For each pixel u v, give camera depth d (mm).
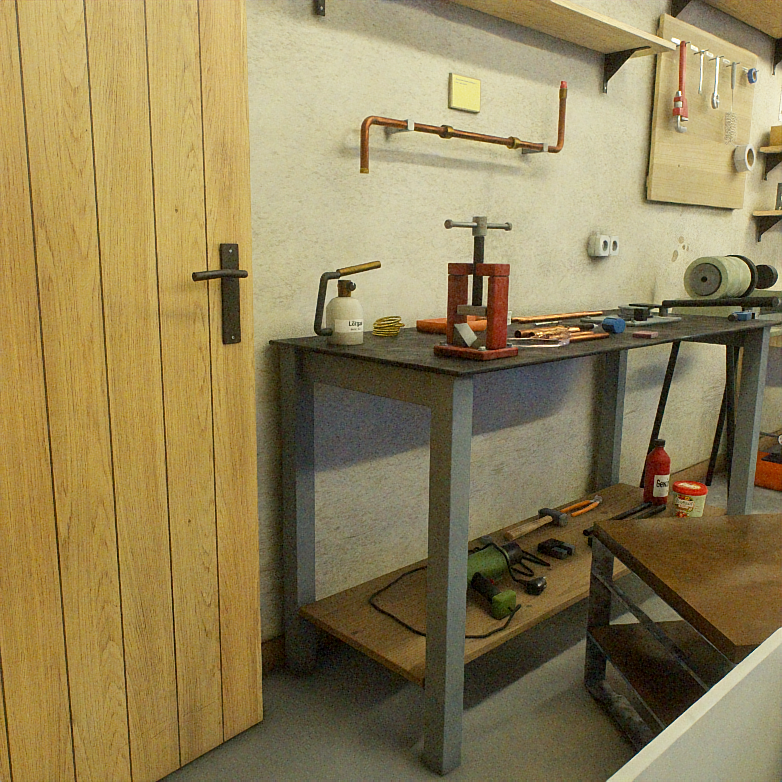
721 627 1347
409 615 1888
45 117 1227
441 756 1596
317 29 1826
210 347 1526
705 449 3742
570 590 2035
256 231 1790
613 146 2787
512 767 1634
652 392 3274
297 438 1848
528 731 1755
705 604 1434
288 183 1833
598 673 1950
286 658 1996
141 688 1512
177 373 1477
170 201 1416
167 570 1521
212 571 1606
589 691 1918
